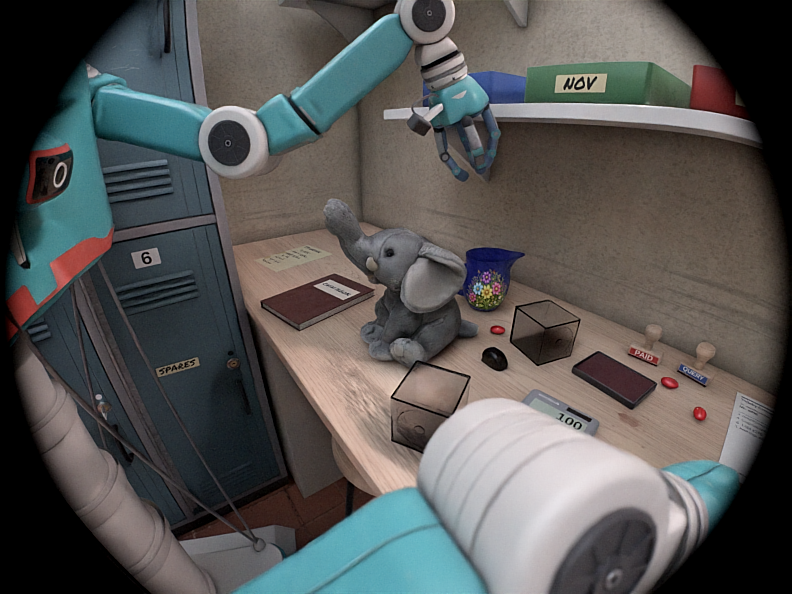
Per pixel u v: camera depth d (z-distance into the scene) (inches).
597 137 24.63
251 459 38.88
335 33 43.37
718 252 20.08
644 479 3.37
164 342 28.64
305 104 16.10
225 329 31.69
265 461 40.26
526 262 33.17
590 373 20.83
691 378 20.47
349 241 19.84
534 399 18.59
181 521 35.74
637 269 24.91
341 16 38.54
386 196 49.46
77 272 13.99
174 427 31.77
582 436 4.12
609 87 14.81
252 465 39.21
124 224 23.83
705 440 16.01
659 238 23.04
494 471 3.91
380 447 16.73
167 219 25.58
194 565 23.17
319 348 24.26
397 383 20.96
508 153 31.48
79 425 15.21
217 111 15.89
